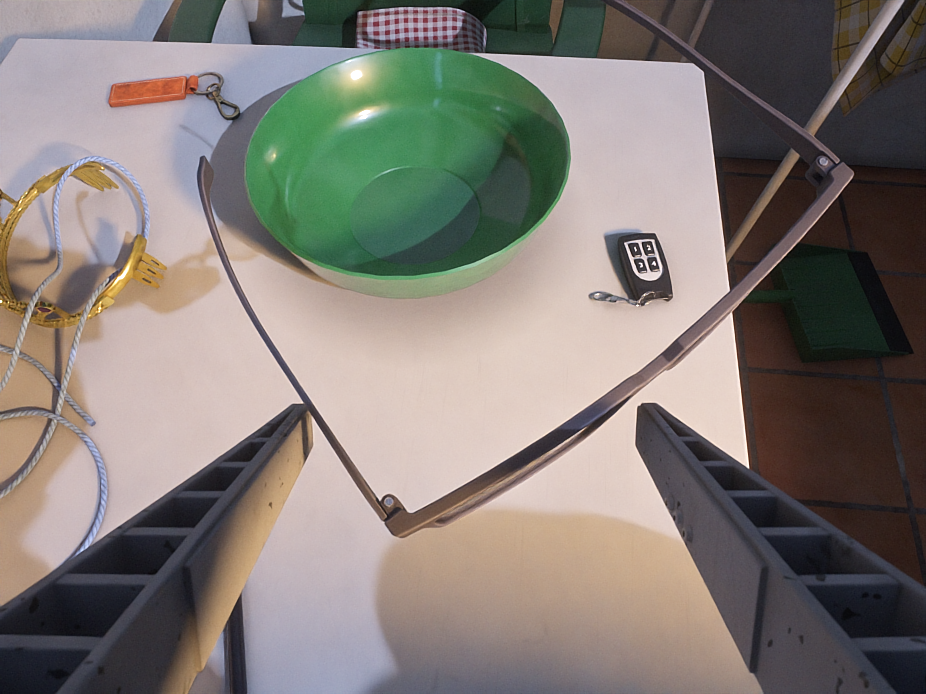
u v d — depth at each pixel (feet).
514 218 1.883
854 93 3.130
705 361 1.724
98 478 1.604
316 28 4.057
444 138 2.056
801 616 0.304
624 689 1.356
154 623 0.311
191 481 0.439
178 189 2.060
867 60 2.992
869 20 2.894
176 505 0.419
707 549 0.418
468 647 1.403
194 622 0.351
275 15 4.725
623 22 4.526
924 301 4.642
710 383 1.693
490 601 1.447
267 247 1.940
